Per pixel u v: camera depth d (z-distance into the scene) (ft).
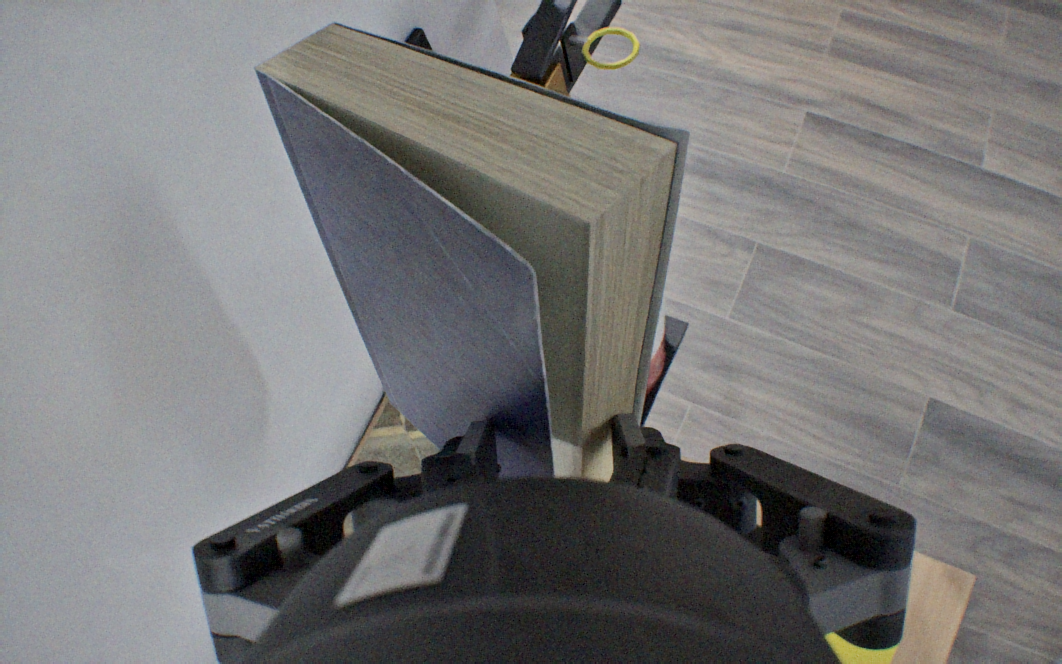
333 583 0.194
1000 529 3.539
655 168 0.428
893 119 4.727
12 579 0.950
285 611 0.202
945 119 4.628
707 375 4.344
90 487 1.061
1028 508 3.535
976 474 3.696
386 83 0.508
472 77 0.502
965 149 4.500
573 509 0.211
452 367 0.648
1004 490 3.615
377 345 0.839
